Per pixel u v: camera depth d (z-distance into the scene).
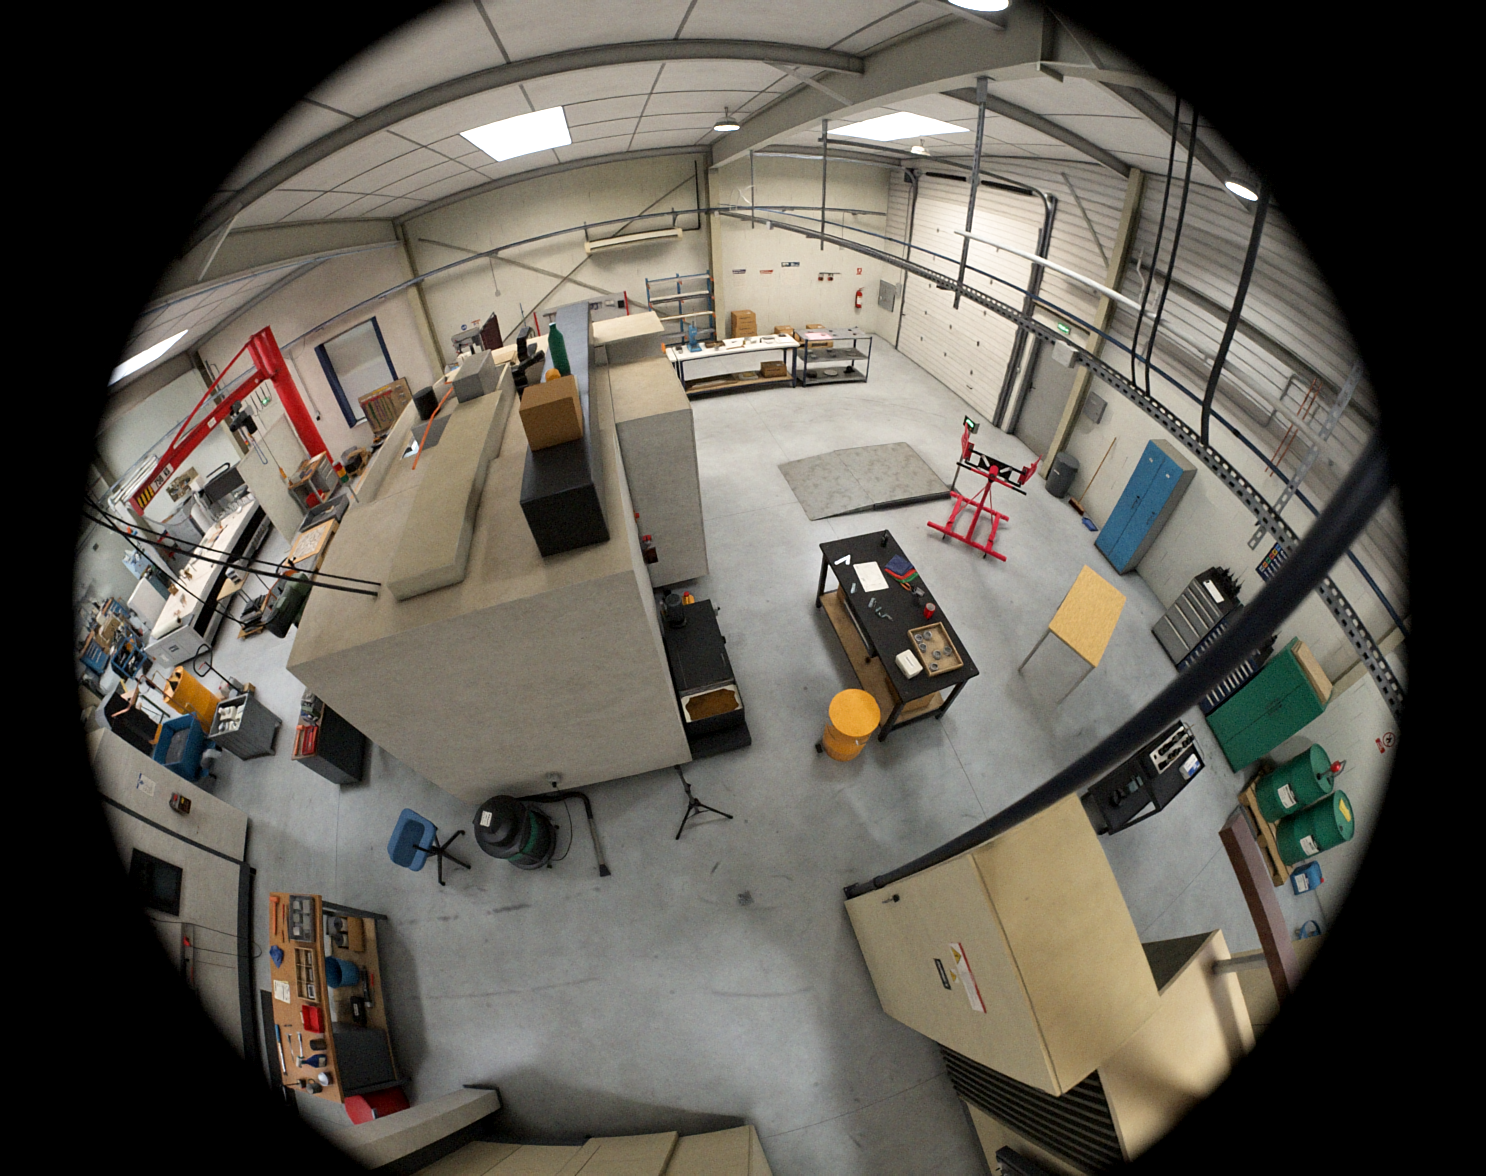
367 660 1.743
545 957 2.643
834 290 8.850
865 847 3.207
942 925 1.391
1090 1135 0.606
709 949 2.757
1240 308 0.759
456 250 5.875
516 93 1.911
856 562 3.903
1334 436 1.628
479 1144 1.340
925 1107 1.815
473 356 3.071
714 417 7.061
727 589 4.830
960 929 1.252
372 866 2.898
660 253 7.362
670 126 4.054
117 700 1.768
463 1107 1.443
